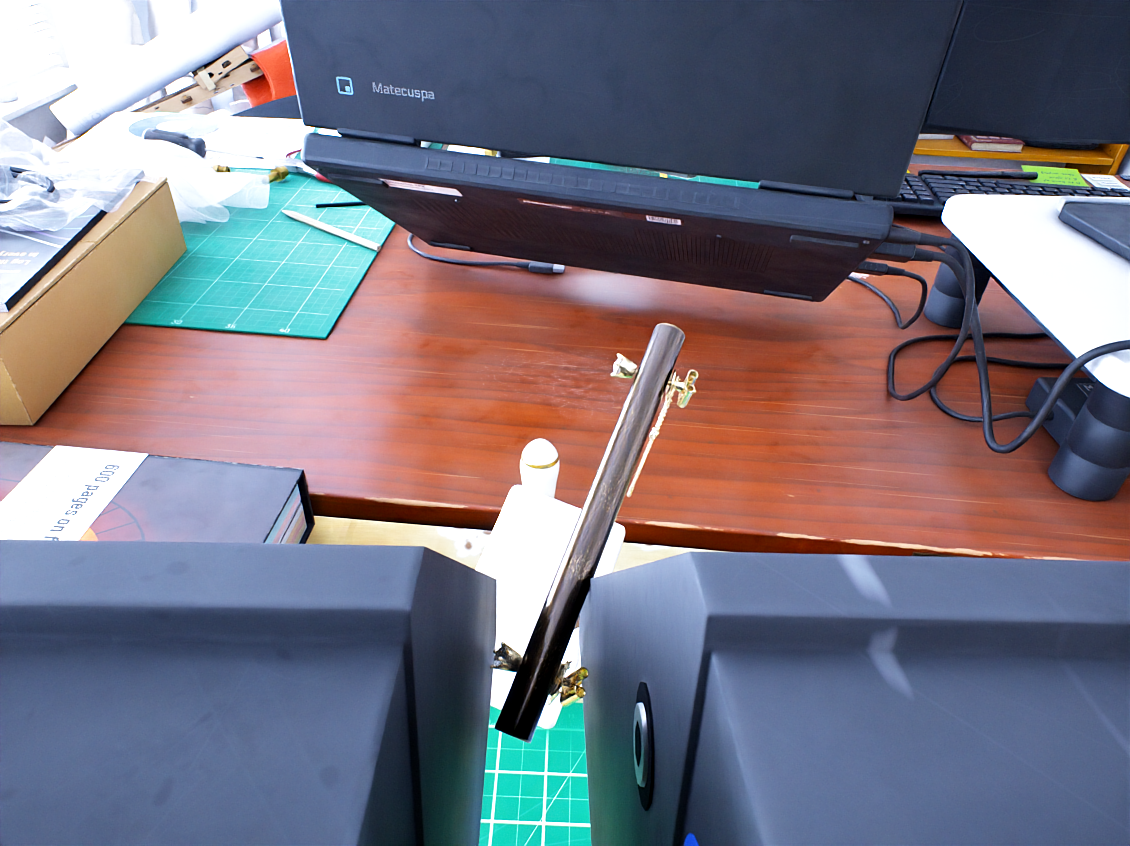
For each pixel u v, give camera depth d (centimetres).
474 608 7.9
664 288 82.7
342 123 56.3
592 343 73.5
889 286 84.9
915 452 62.4
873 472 60.2
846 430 64.3
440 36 50.8
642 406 12.0
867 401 67.7
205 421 62.0
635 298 80.7
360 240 86.9
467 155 55.3
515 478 58.1
